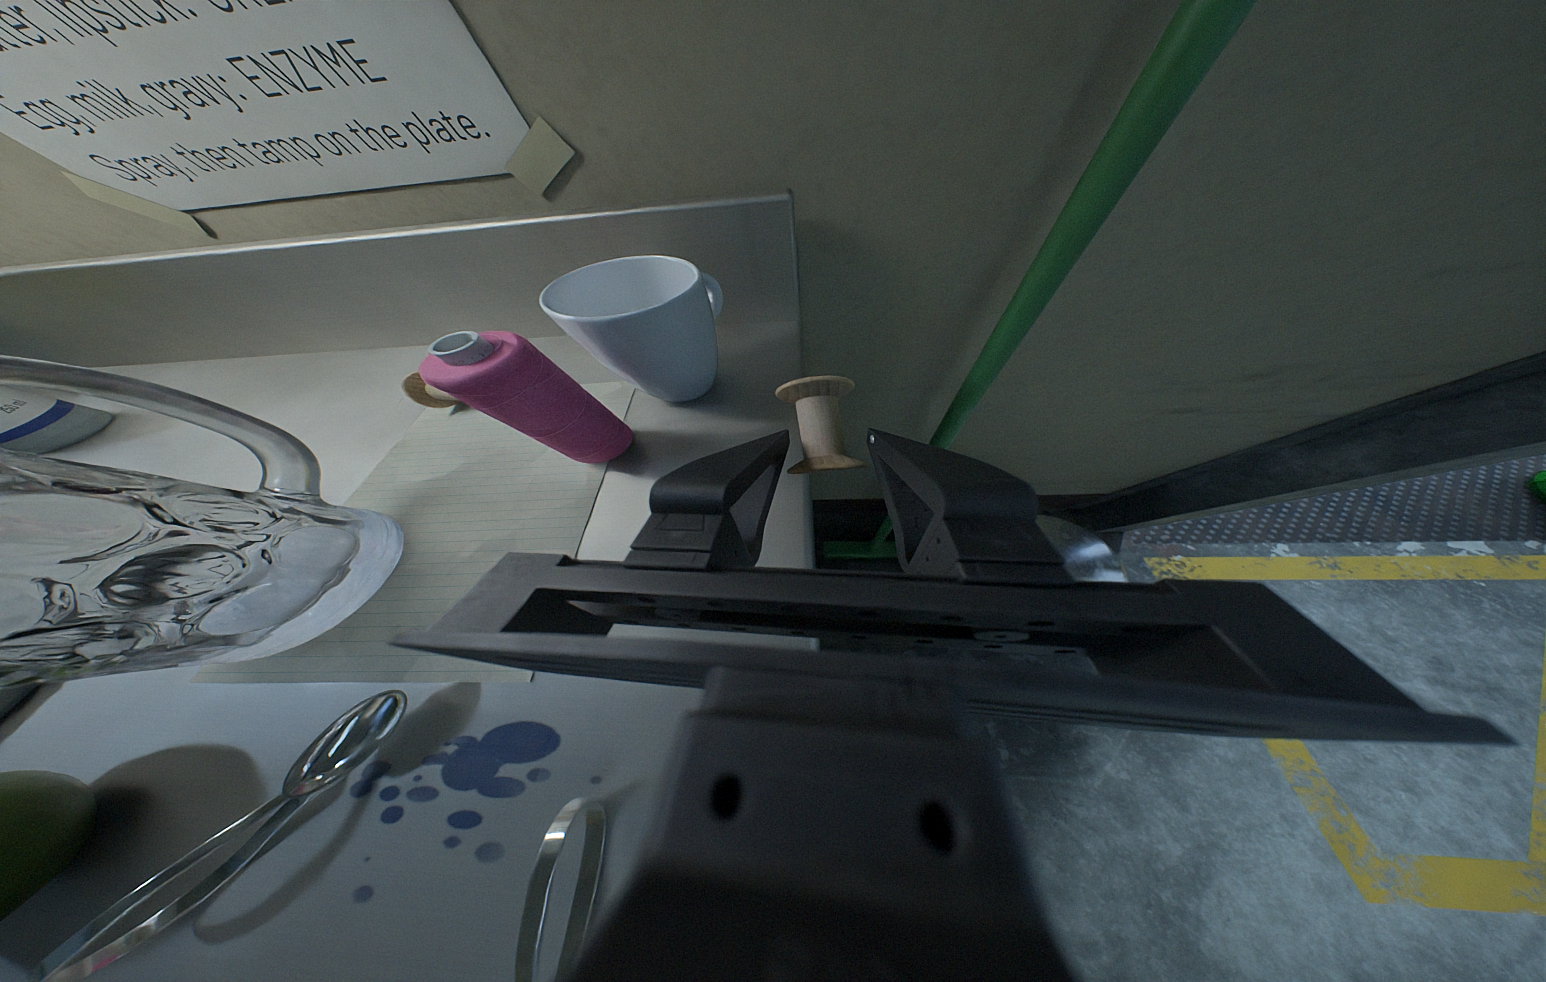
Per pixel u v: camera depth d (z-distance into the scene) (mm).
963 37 147
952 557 65
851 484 784
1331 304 285
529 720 127
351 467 217
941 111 170
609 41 148
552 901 100
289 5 139
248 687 143
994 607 55
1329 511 925
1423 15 141
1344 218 219
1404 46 149
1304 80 159
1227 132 178
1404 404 429
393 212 216
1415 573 820
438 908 101
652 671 55
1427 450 431
